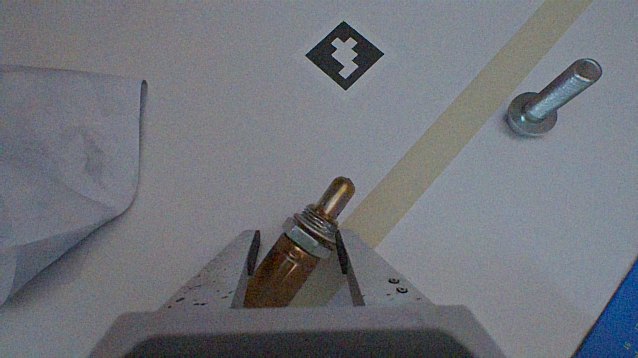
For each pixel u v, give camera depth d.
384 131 0.202
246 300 0.159
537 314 0.177
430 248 0.185
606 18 0.218
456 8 0.222
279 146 0.201
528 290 0.179
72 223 0.160
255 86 0.211
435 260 0.184
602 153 0.197
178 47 0.219
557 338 0.174
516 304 0.178
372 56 0.214
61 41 0.221
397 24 0.220
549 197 0.191
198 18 0.224
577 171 0.194
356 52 0.215
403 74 0.211
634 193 0.191
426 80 0.210
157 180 0.197
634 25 0.216
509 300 0.178
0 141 0.193
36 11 0.227
